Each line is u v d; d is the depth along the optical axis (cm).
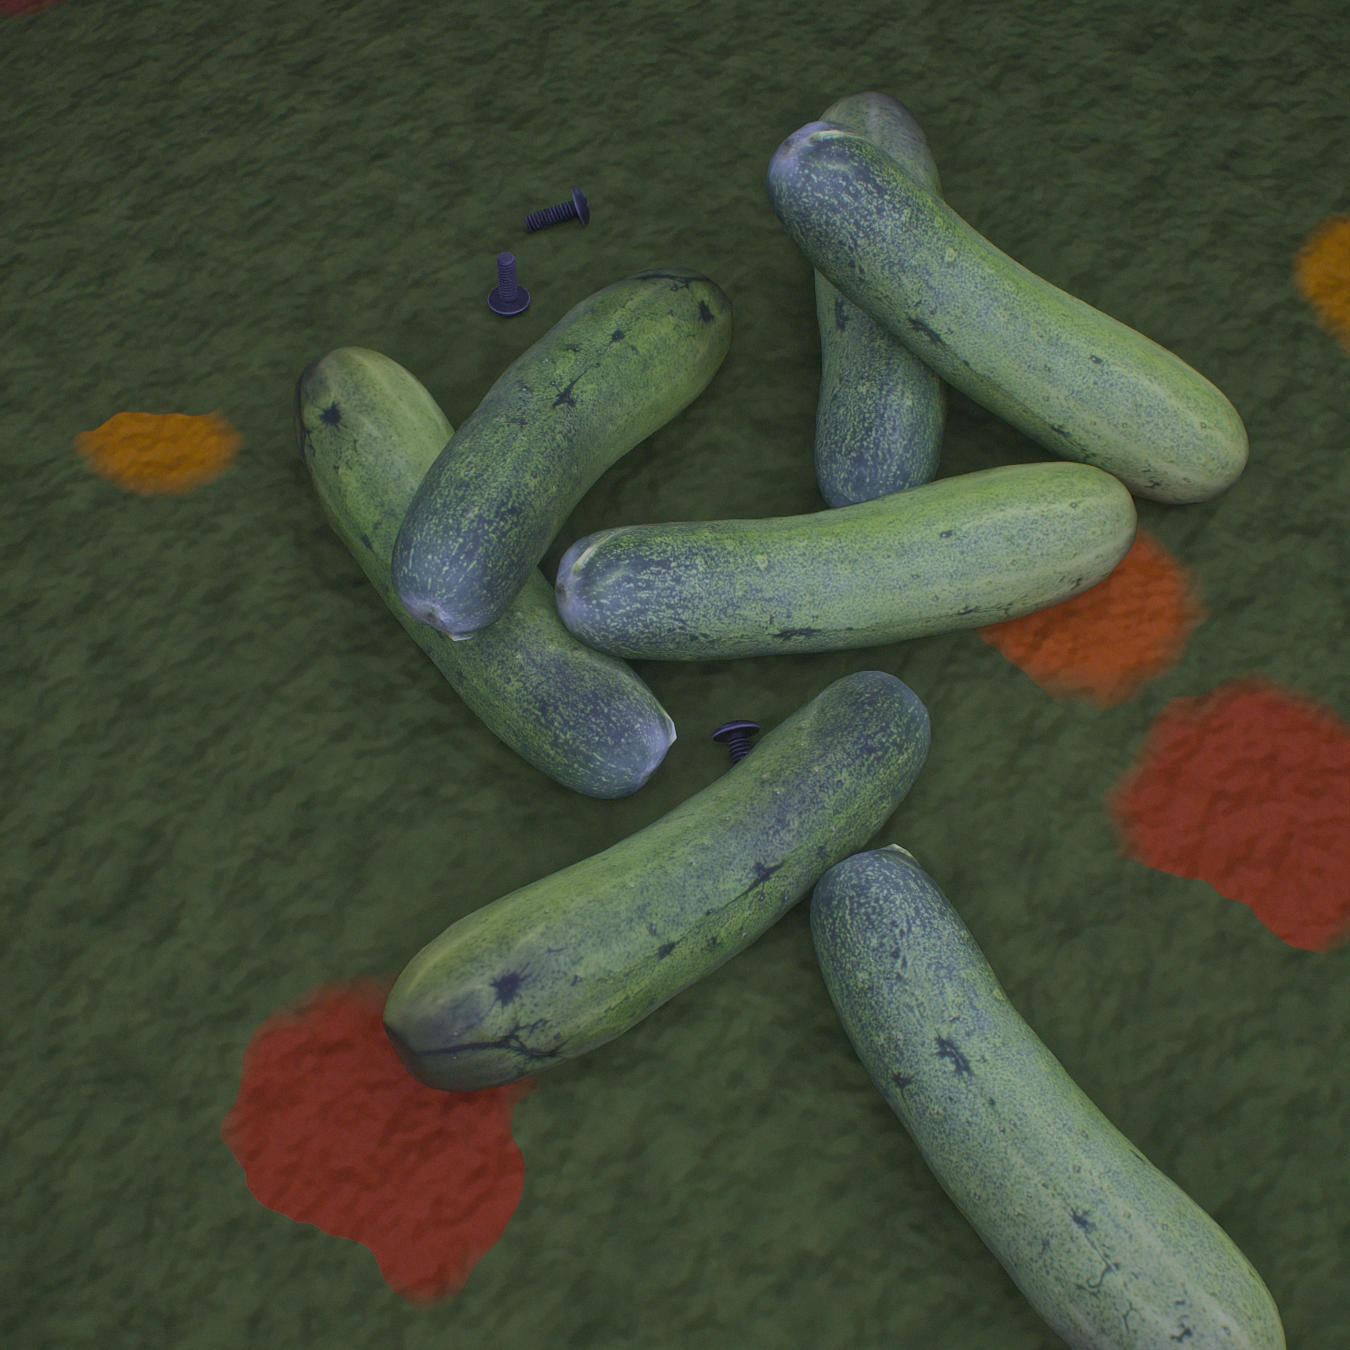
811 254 51.9
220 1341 45.2
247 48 68.9
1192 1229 41.5
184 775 53.4
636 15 68.6
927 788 52.1
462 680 51.4
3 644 55.9
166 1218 46.9
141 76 68.5
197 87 67.9
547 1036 45.2
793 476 57.6
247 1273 46.1
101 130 67.1
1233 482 54.6
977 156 64.1
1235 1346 40.1
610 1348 44.8
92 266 63.6
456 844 51.9
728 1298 45.3
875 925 45.9
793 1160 47.0
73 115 67.6
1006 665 53.9
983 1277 45.3
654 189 64.0
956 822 51.5
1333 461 57.0
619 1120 47.7
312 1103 48.3
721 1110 47.7
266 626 55.8
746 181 64.0
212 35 69.4
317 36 69.0
